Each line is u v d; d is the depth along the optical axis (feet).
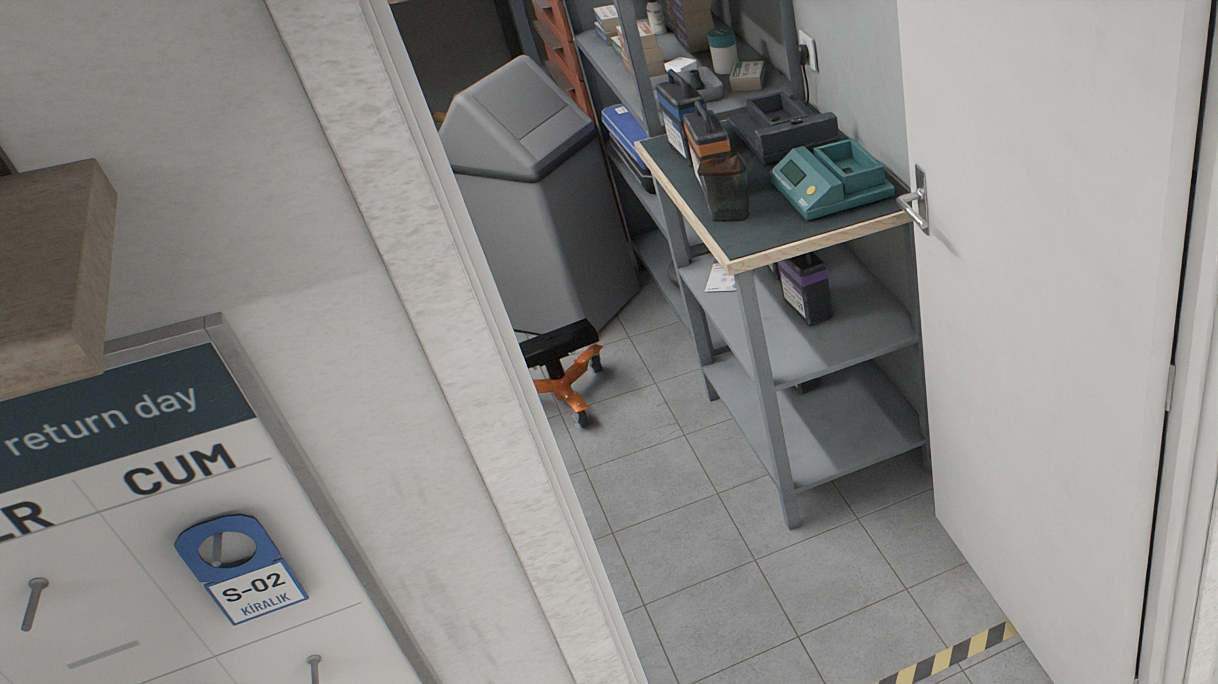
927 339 8.231
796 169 8.313
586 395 11.101
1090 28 4.816
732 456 10.337
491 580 3.535
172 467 2.754
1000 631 8.654
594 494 9.964
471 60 14.856
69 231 2.066
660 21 10.967
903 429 9.899
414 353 2.970
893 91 8.105
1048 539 7.338
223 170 2.493
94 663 2.942
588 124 11.109
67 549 2.736
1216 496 5.525
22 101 2.240
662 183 8.718
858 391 10.342
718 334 11.153
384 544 3.258
